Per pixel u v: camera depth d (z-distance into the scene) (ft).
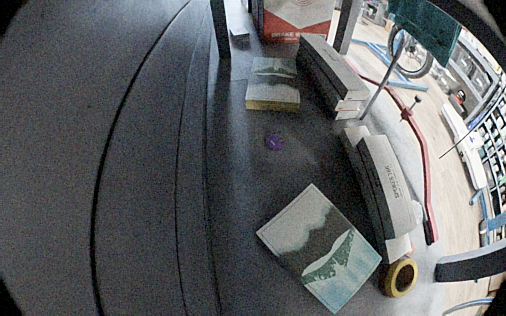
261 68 1.537
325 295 0.683
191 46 1.096
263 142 1.275
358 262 0.746
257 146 1.261
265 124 1.352
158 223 0.459
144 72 0.460
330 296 0.675
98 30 0.206
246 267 0.885
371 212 0.939
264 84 1.415
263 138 1.291
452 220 1.896
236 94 1.533
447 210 2.042
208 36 2.020
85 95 0.215
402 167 1.116
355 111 1.274
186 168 0.809
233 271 0.874
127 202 0.336
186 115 0.907
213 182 1.145
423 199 0.962
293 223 0.890
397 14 0.902
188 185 0.799
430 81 4.333
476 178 1.774
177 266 0.494
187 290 0.495
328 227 0.863
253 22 2.388
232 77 1.665
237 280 0.847
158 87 0.572
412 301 0.577
